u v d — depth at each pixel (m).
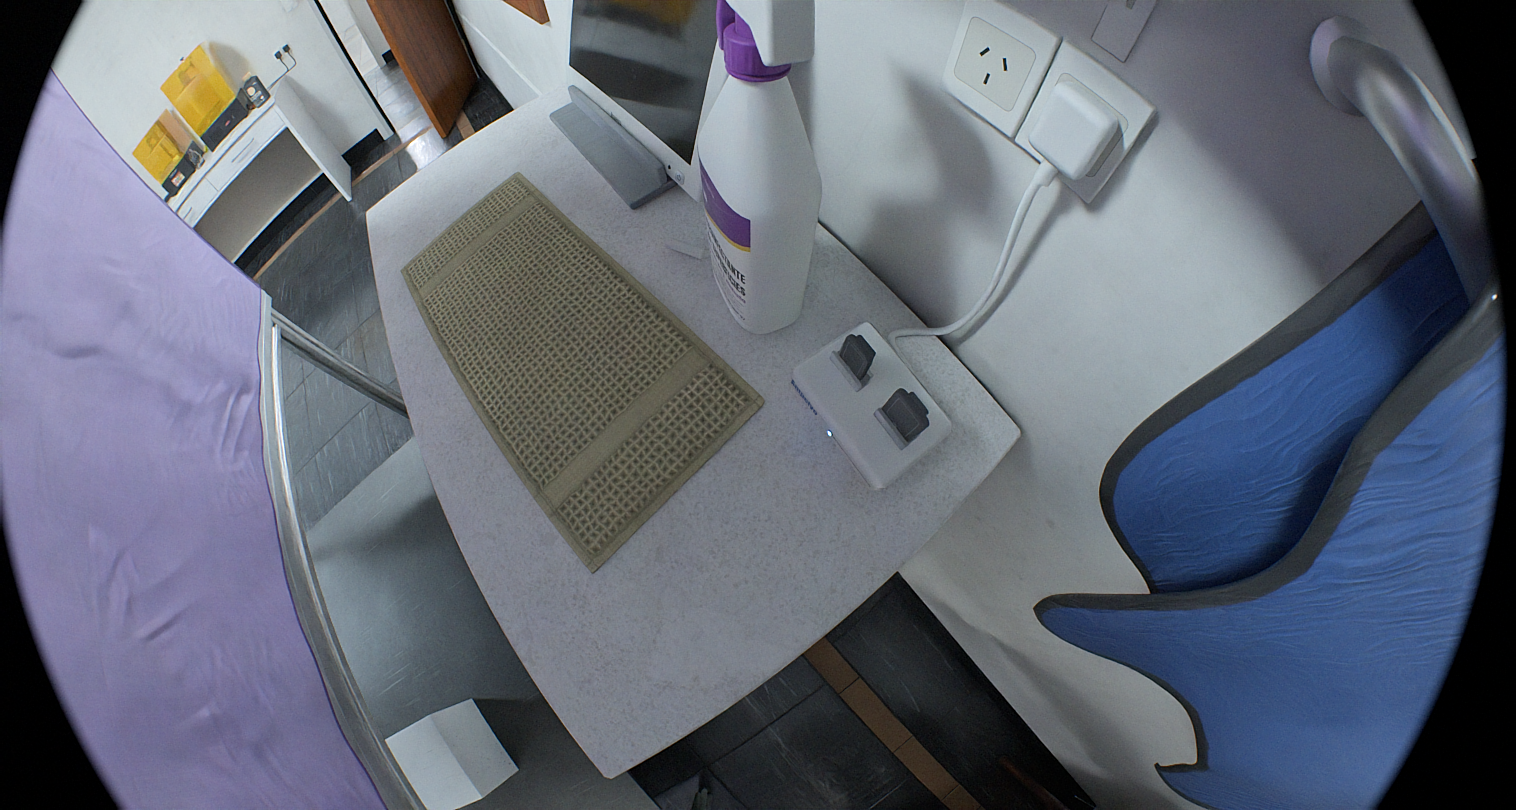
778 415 0.336
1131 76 0.126
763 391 0.344
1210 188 0.121
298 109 1.285
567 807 0.646
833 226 0.426
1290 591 0.073
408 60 1.405
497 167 0.460
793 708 0.944
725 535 0.302
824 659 0.994
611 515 0.304
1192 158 0.122
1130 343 0.212
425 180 0.463
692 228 0.408
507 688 0.759
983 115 0.208
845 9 0.237
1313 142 0.061
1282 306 0.108
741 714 0.938
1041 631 0.505
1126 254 0.186
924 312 0.387
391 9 1.172
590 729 0.243
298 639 0.251
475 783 0.537
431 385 0.347
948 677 0.955
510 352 0.356
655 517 0.306
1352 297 0.052
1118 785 0.475
